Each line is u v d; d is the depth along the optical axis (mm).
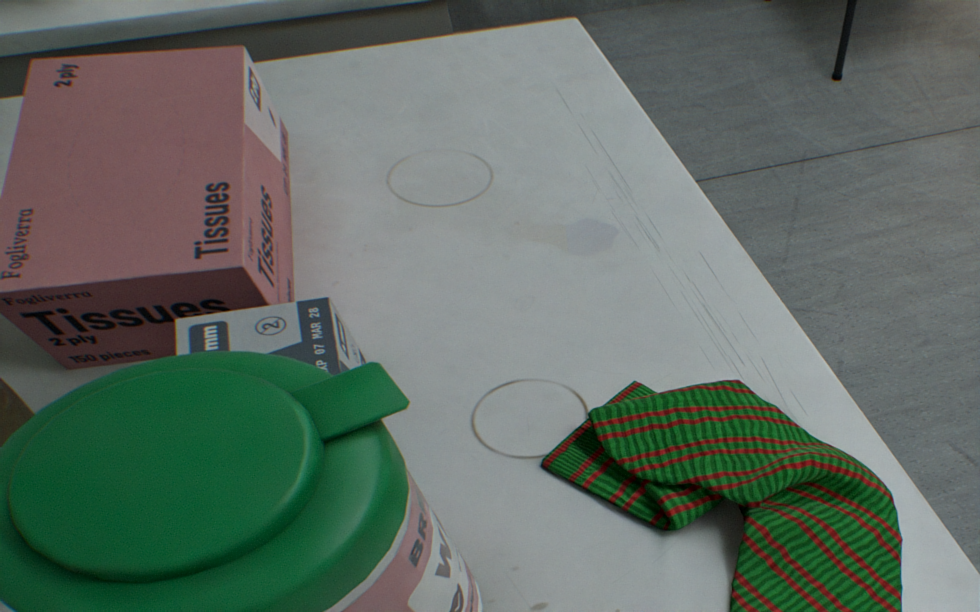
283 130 562
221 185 444
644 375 477
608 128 598
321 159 561
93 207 430
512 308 499
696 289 516
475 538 415
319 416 248
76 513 222
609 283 515
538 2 2152
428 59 630
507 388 466
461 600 348
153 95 482
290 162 558
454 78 619
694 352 489
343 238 522
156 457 232
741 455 424
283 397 246
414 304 496
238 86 491
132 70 493
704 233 544
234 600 221
